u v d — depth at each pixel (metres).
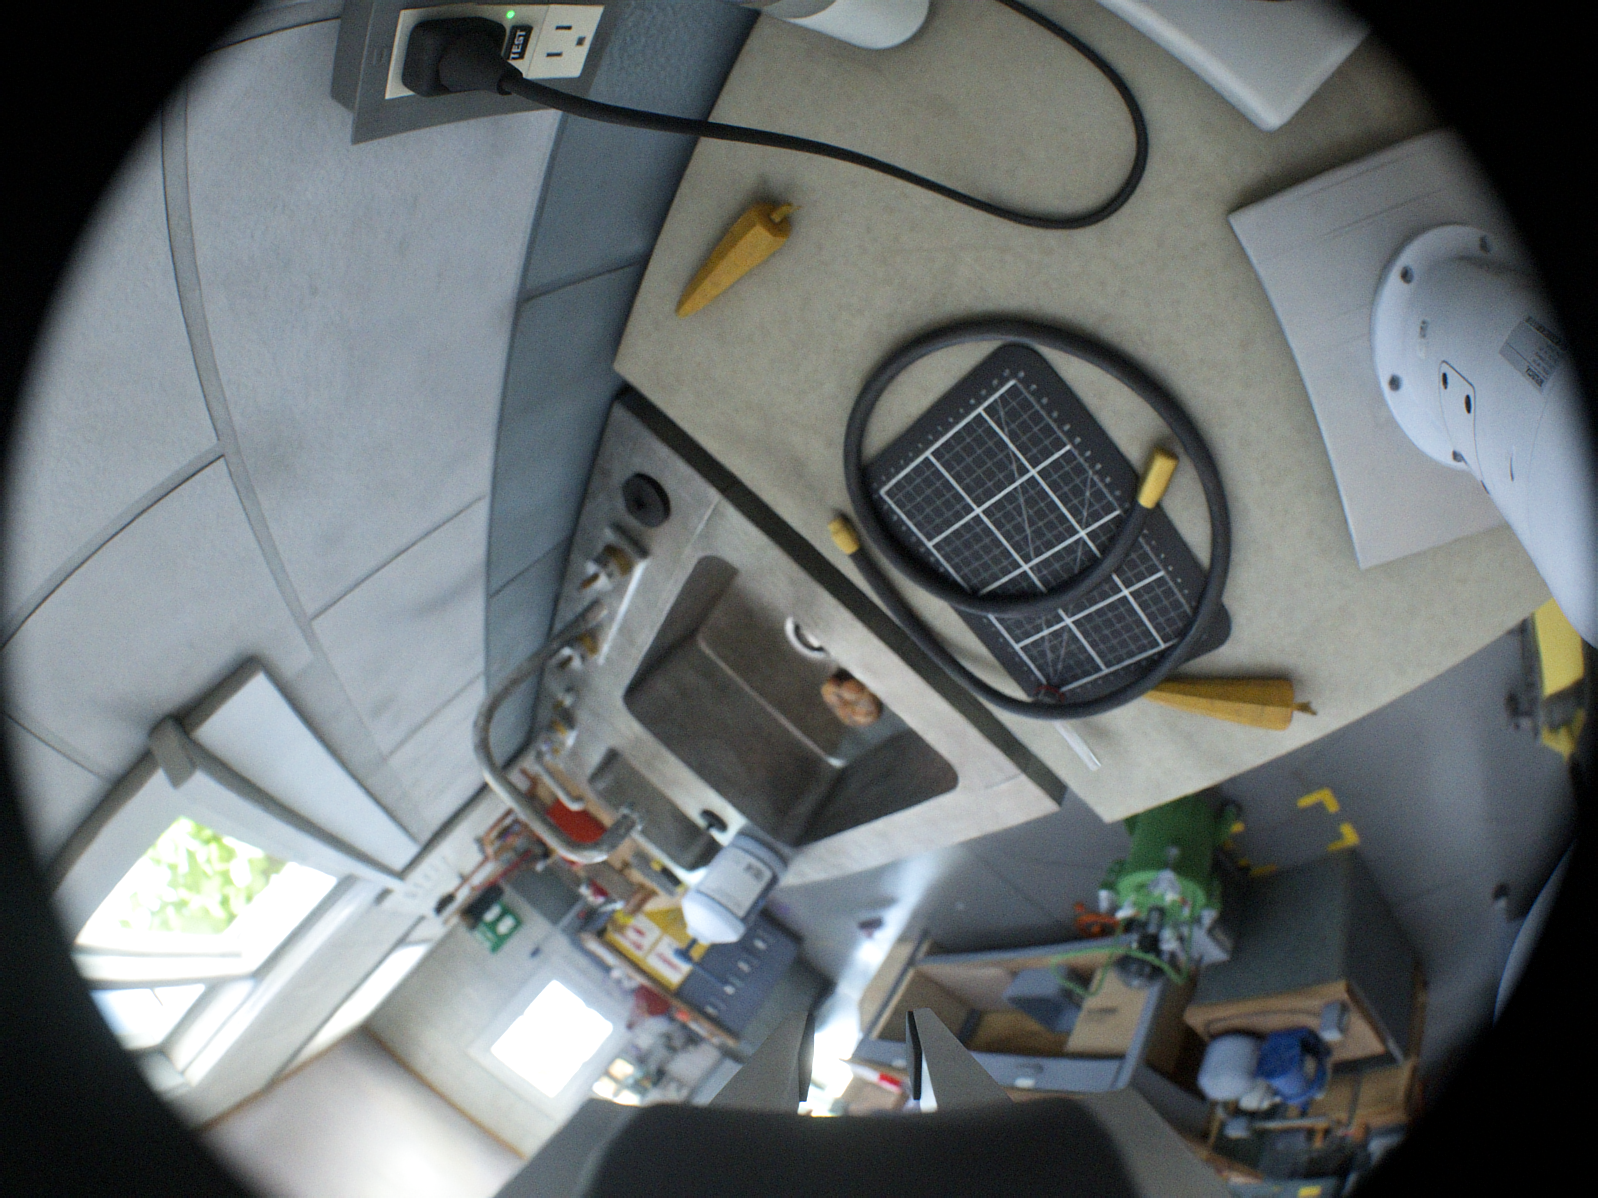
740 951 3.790
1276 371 0.244
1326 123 0.151
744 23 0.266
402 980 3.067
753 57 0.279
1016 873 2.209
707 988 3.563
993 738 0.558
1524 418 0.082
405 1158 1.659
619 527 0.668
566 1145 0.057
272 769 0.409
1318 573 0.284
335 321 0.229
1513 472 0.094
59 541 0.129
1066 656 0.425
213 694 0.299
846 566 0.495
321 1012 1.353
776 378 0.424
